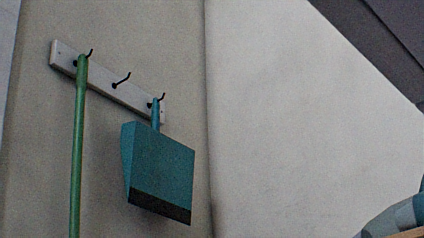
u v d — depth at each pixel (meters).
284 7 2.201
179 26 2.168
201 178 1.984
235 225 1.914
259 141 2.009
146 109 1.824
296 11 2.171
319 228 1.800
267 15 2.217
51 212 1.398
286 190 1.896
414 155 1.779
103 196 1.571
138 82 1.864
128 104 1.760
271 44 2.155
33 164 1.399
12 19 1.457
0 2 1.437
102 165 1.608
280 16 2.191
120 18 1.886
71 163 1.511
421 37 0.295
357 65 1.981
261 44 2.173
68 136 1.533
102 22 1.802
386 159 1.808
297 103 2.011
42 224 1.361
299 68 2.065
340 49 2.032
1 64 1.383
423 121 1.812
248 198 1.937
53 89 1.539
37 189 1.384
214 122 2.113
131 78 1.841
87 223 1.488
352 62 1.993
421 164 1.760
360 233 1.570
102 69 1.706
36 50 1.527
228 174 2.003
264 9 2.235
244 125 2.059
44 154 1.441
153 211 1.636
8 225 1.275
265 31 2.190
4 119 1.365
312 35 2.100
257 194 1.930
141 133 1.671
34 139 1.428
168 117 1.941
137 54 1.905
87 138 1.592
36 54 1.523
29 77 1.477
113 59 1.794
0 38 1.404
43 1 1.604
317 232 1.797
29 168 1.384
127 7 1.935
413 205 1.529
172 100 1.989
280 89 2.061
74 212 1.390
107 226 1.546
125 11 1.919
